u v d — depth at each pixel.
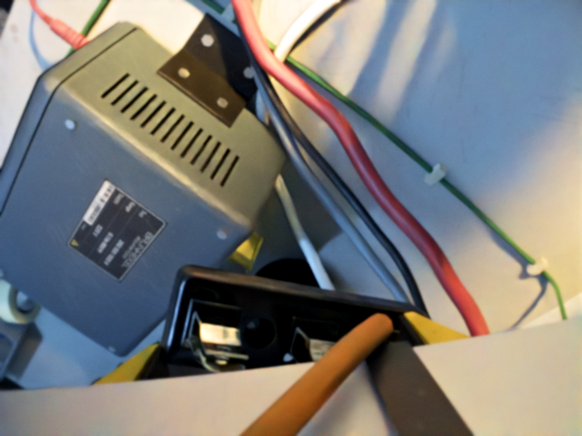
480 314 0.281
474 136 0.357
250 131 0.356
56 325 0.611
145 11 0.351
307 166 0.364
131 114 0.294
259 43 0.321
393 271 0.445
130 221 0.316
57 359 0.662
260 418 0.050
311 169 0.402
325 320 0.168
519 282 0.424
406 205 0.403
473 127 0.353
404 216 0.312
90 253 0.342
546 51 0.310
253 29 0.318
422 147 0.371
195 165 0.303
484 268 0.423
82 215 0.322
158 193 0.298
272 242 0.454
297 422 0.051
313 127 0.380
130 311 0.371
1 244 0.360
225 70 0.363
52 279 0.370
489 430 0.052
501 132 0.350
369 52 0.338
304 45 0.344
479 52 0.321
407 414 0.055
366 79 0.349
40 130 0.289
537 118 0.338
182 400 0.068
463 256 0.420
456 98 0.343
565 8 0.292
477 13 0.307
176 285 0.157
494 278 0.427
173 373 0.529
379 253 0.437
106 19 0.360
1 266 0.376
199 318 0.146
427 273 0.439
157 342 0.554
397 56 0.335
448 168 0.376
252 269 0.479
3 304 0.519
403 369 0.067
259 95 0.364
